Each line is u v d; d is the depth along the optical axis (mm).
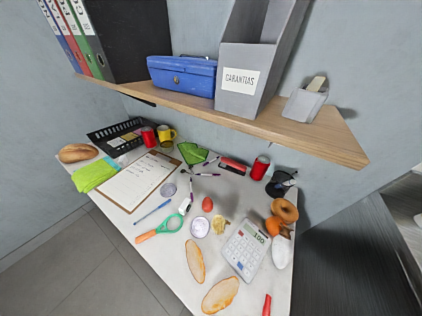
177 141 793
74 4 304
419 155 318
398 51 258
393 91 288
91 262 874
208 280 315
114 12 334
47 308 709
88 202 1107
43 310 703
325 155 182
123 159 584
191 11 422
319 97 211
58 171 861
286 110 252
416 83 267
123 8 346
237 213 454
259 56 181
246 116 241
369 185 411
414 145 314
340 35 287
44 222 903
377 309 281
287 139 199
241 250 354
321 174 476
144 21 401
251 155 608
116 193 483
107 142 731
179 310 734
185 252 357
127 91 380
